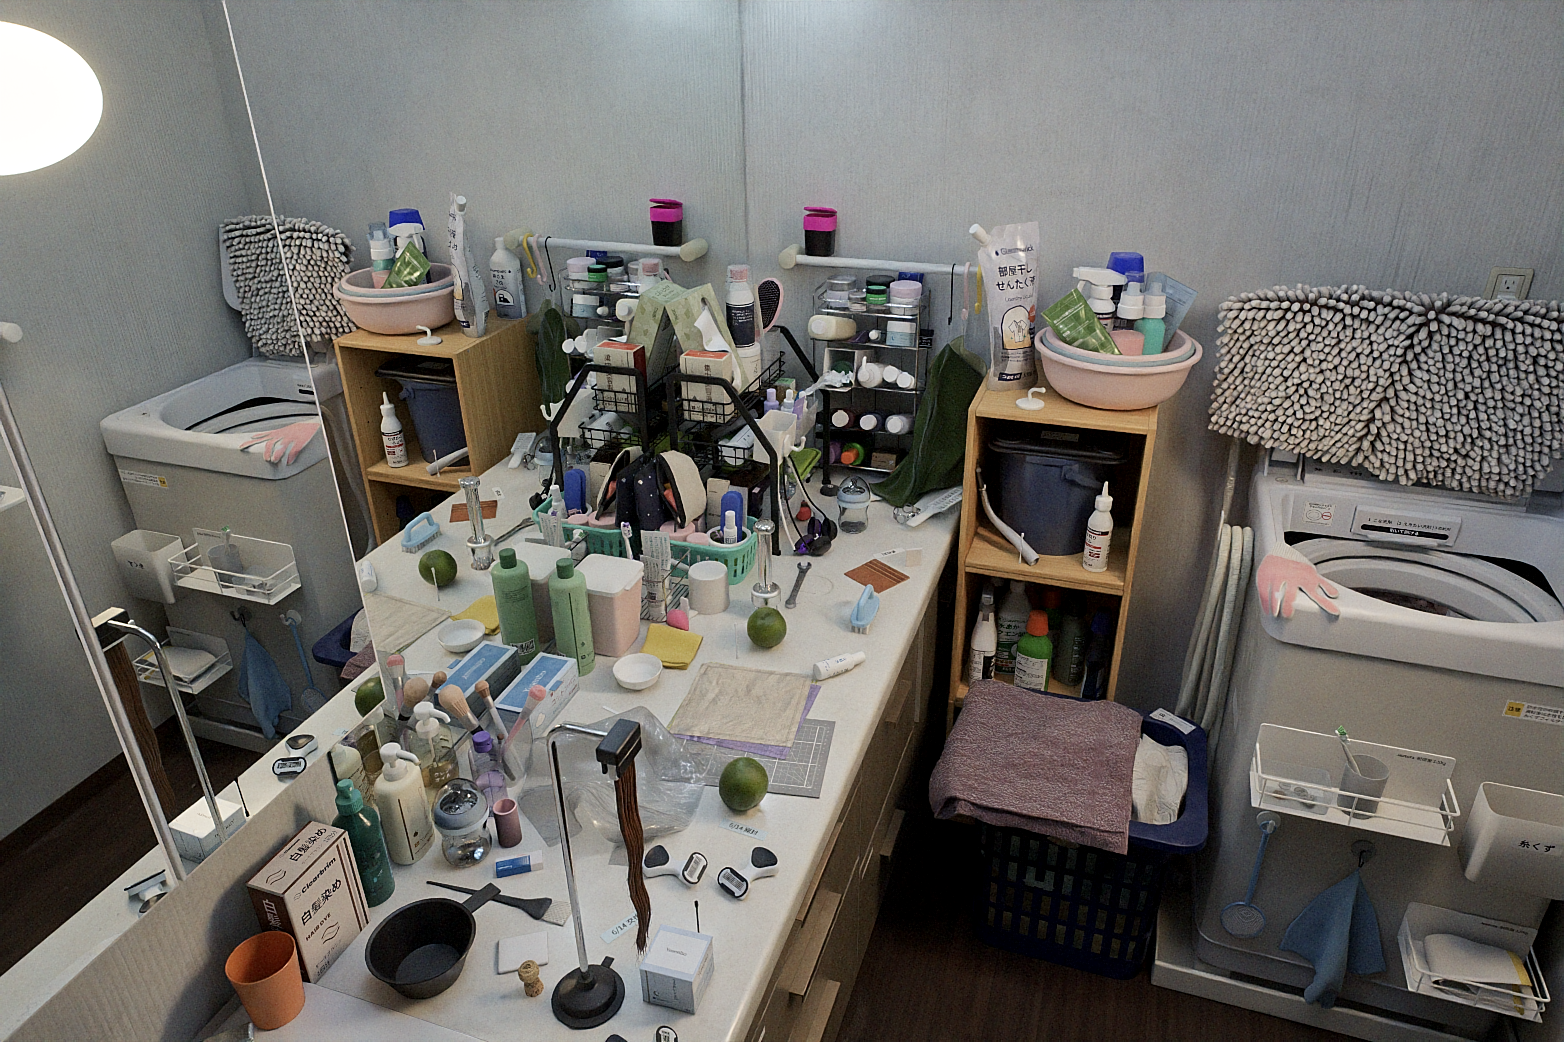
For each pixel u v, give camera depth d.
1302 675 1.751
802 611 1.958
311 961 1.225
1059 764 2.021
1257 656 1.811
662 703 1.714
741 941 1.286
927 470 2.358
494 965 1.260
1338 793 1.719
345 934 1.277
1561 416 1.857
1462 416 1.907
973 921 2.229
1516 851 1.669
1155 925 2.198
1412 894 1.864
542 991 1.226
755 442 2.068
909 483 2.361
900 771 2.219
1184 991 2.098
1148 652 2.554
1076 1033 2.025
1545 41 1.793
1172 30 1.967
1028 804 1.947
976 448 2.146
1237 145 2.015
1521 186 1.894
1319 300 1.936
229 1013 1.206
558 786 1.068
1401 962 1.934
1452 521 1.986
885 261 2.284
